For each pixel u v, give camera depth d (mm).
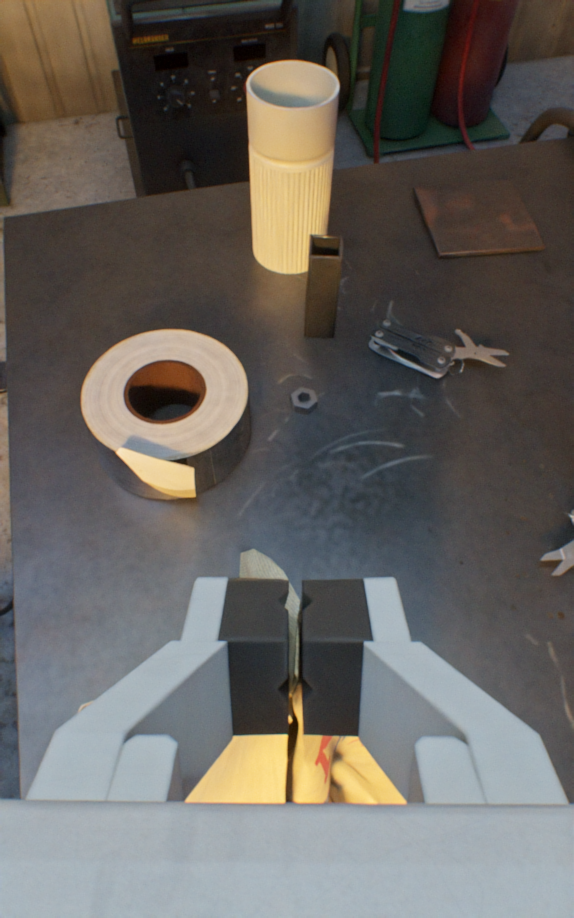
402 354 610
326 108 536
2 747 1238
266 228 639
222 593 95
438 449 562
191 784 84
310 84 578
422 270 682
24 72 2216
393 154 2265
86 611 483
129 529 519
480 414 582
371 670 84
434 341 604
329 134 561
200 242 703
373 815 52
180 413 581
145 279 672
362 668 86
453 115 2279
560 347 626
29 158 2239
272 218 622
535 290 667
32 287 665
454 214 721
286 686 92
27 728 439
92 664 462
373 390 596
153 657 81
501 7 1977
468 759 65
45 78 2248
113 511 528
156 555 508
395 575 500
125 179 2179
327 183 609
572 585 496
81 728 70
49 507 529
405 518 526
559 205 742
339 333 633
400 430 572
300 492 539
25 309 648
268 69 564
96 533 517
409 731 78
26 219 722
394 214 730
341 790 393
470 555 509
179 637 473
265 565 104
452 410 585
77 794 62
